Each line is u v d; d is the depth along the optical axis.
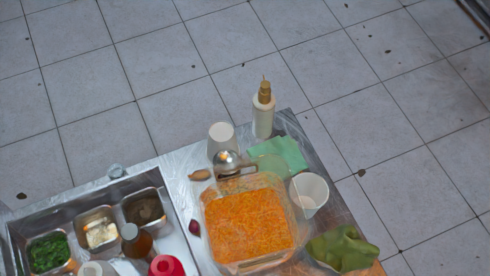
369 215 1.786
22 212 1.163
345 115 2.001
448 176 1.868
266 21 2.253
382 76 2.101
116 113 1.998
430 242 1.737
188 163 1.231
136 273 1.089
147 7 2.292
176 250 1.116
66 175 1.858
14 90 2.052
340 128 1.970
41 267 1.058
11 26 2.228
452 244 1.734
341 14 2.278
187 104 2.022
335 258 1.094
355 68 2.121
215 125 1.167
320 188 1.117
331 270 1.099
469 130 1.969
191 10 2.285
